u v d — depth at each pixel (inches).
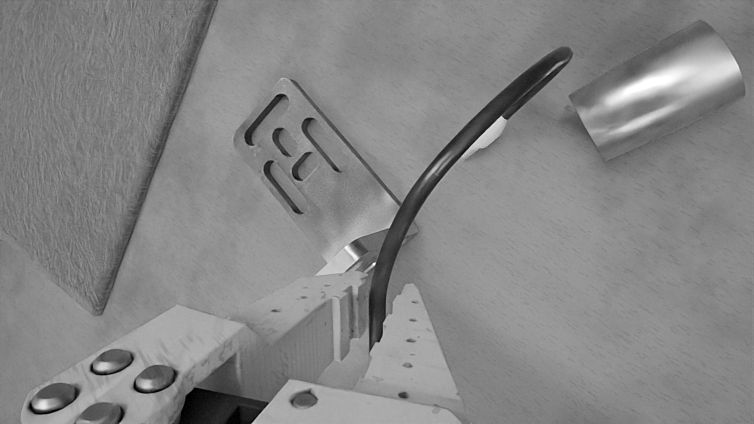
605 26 7.82
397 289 9.36
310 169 9.85
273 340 4.25
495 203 8.61
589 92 7.09
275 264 10.28
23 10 12.16
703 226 7.52
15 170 12.64
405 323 4.70
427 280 9.14
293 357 4.56
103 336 12.19
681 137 7.55
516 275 8.56
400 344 4.33
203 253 10.93
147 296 11.59
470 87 8.63
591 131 6.98
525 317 8.55
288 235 10.13
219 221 10.72
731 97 6.52
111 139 11.40
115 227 11.54
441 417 3.04
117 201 11.46
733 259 7.41
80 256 12.01
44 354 13.00
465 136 4.88
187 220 11.02
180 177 11.01
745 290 7.38
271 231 10.26
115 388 3.08
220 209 10.69
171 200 11.15
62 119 11.92
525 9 8.23
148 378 3.08
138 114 11.07
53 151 12.10
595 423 8.26
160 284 11.42
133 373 3.22
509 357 8.69
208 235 10.84
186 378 3.24
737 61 7.23
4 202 12.87
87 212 11.83
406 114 9.07
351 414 3.07
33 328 13.09
